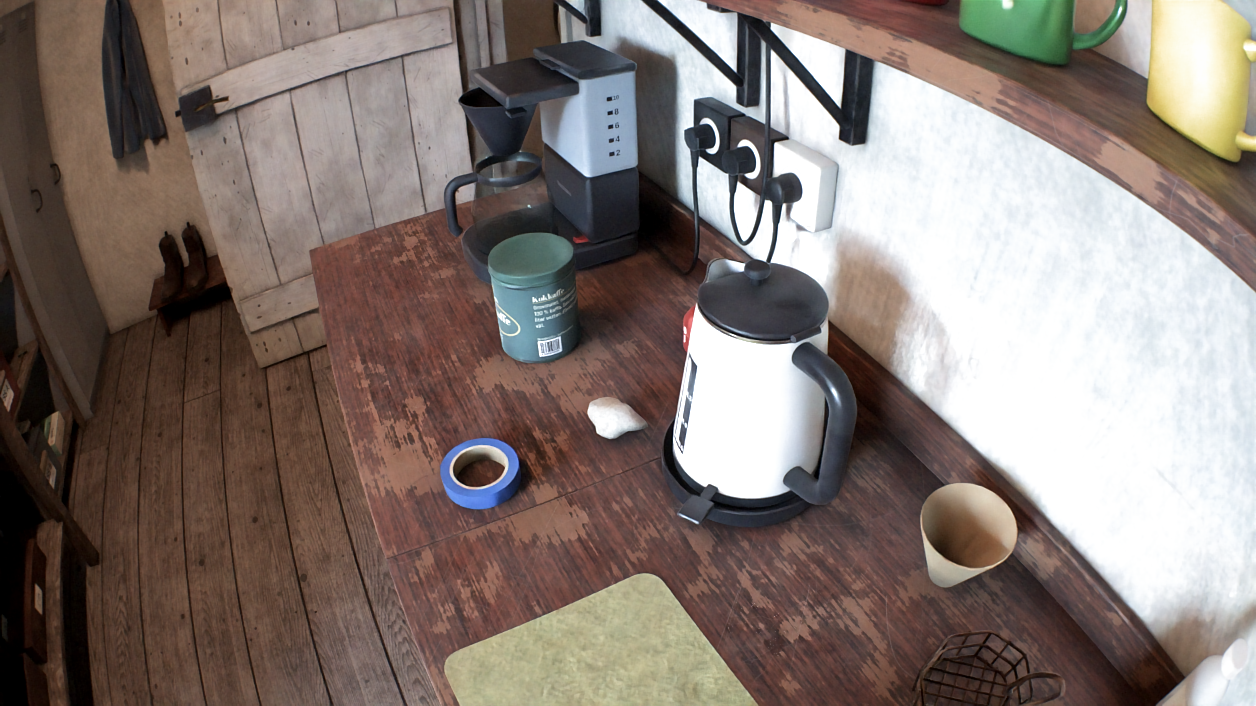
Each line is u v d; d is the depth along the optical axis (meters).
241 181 1.929
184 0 1.478
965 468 0.675
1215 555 0.376
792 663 0.566
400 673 1.446
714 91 0.921
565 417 0.825
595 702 0.543
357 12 1.828
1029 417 0.592
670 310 0.983
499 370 0.894
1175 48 0.219
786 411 0.623
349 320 0.993
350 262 1.126
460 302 1.016
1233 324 0.340
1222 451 0.368
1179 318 0.397
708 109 0.896
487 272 1.024
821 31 0.370
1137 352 0.449
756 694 0.544
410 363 0.910
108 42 1.793
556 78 0.902
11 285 1.646
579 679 0.562
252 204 1.993
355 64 1.912
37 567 1.229
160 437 2.052
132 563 1.613
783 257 0.911
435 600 0.629
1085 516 0.540
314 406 2.180
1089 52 0.374
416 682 1.430
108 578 1.551
